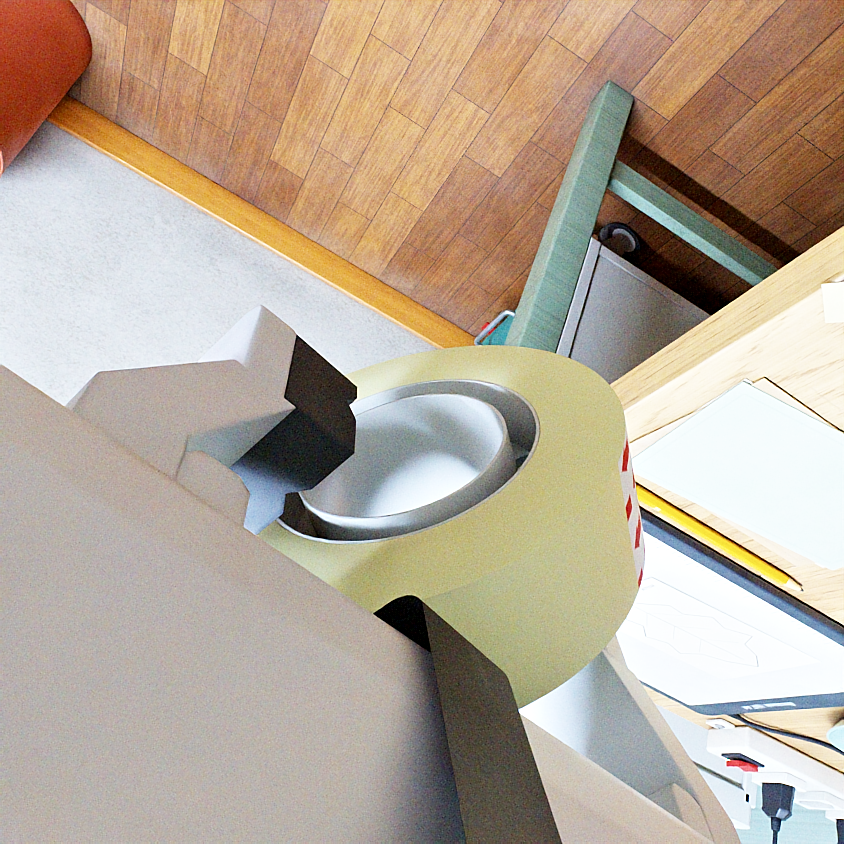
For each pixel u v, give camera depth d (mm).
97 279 1295
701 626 568
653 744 89
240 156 1389
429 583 73
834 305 308
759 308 338
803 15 917
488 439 104
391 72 1153
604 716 93
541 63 1068
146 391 55
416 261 1465
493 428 101
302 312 1445
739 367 353
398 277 1518
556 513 77
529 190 1248
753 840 1017
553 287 844
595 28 1006
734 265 1042
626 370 1072
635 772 89
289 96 1248
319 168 1352
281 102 1262
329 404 81
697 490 439
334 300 1488
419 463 112
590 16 995
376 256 1489
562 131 1143
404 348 1514
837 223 1123
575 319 1063
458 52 1093
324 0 1094
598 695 94
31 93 1169
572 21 1008
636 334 1110
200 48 1227
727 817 88
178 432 55
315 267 1485
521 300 866
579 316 1069
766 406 364
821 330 321
